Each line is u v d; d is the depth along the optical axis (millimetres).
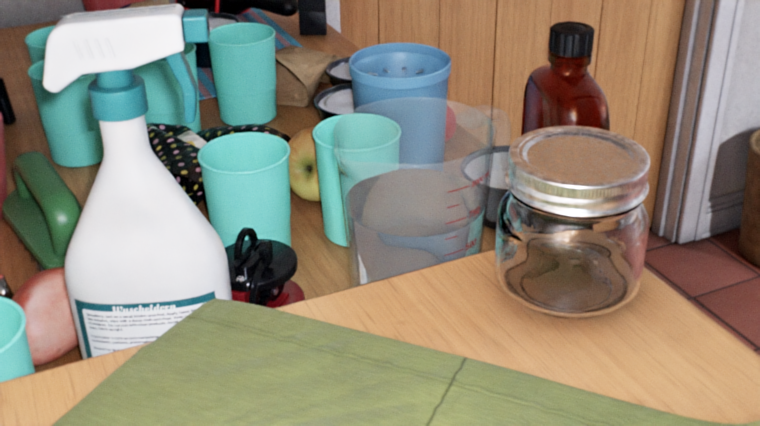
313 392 460
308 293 751
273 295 694
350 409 448
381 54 885
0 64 1223
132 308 595
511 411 445
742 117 2145
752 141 2071
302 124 1040
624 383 467
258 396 458
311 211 868
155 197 570
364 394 458
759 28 2038
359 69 869
